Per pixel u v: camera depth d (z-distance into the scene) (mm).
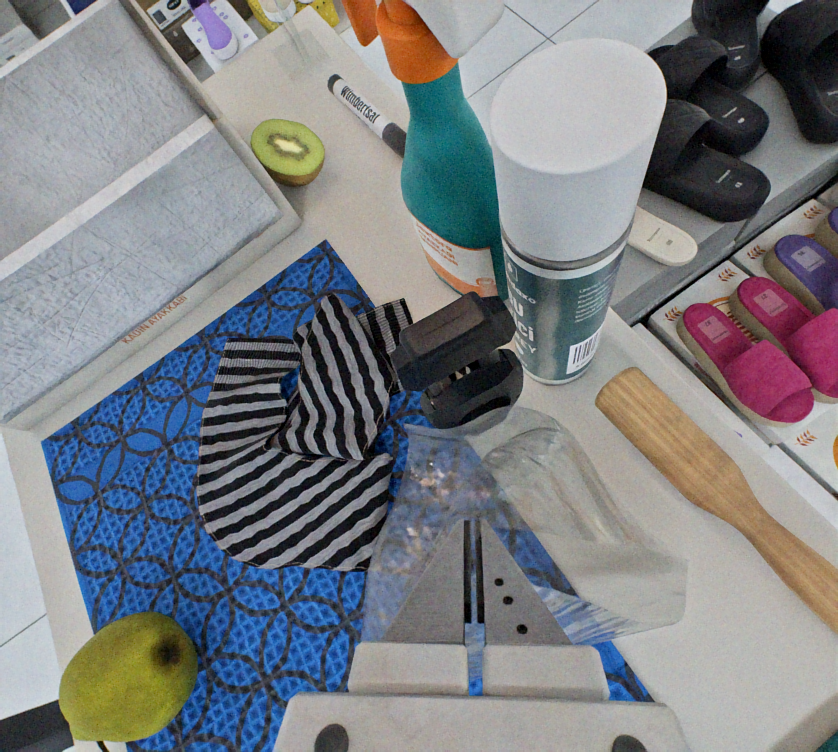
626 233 174
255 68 478
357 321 340
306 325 352
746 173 700
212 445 344
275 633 294
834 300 750
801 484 826
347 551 291
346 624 287
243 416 345
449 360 188
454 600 122
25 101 371
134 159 440
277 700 282
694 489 242
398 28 179
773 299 787
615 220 159
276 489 320
